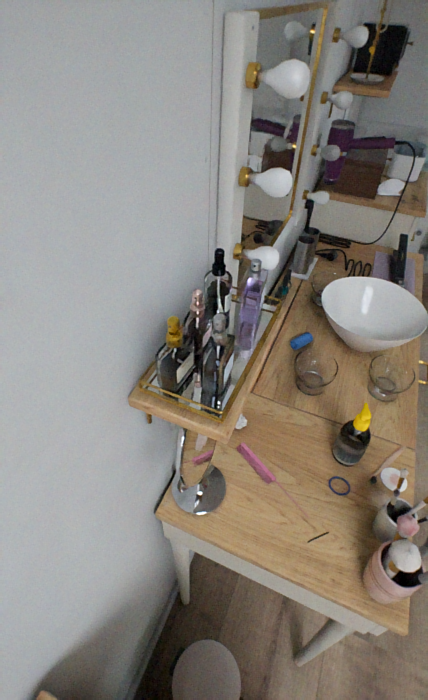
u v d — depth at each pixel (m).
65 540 0.479
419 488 1.612
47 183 0.289
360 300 1.191
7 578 0.388
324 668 1.180
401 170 1.652
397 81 2.403
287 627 1.252
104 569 0.633
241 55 0.483
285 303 1.278
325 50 0.955
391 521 0.686
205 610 1.278
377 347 1.013
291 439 0.900
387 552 0.649
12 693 0.466
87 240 0.352
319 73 0.989
